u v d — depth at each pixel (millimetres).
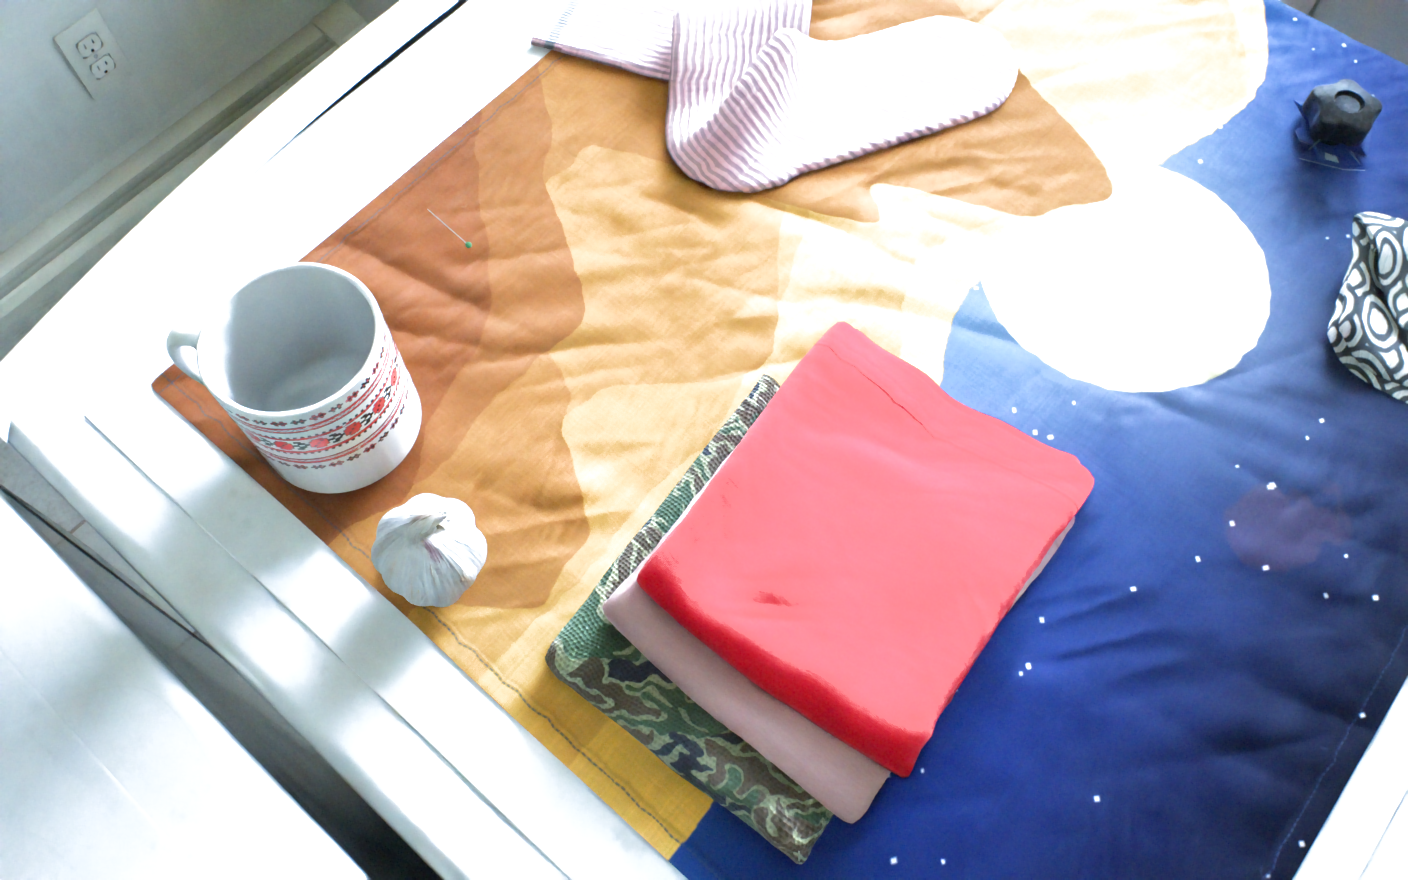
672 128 659
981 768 492
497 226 635
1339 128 619
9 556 559
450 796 494
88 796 503
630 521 550
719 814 486
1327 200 627
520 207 641
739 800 473
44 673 531
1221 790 485
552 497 557
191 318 614
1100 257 614
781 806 469
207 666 728
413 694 514
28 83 1503
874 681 474
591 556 542
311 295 537
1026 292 605
